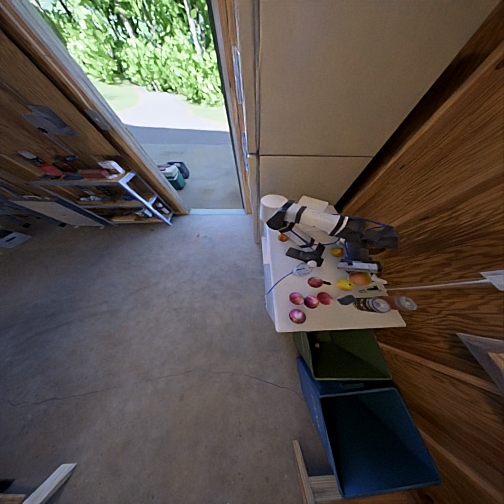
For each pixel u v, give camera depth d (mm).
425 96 588
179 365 989
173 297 1285
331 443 603
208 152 3632
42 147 1107
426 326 611
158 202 1870
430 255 589
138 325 1138
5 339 1060
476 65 452
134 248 1627
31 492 682
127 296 1281
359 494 450
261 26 340
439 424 577
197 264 1511
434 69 414
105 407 859
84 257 1535
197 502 676
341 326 489
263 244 739
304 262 654
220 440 791
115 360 998
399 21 339
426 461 508
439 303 565
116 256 1552
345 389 621
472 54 460
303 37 356
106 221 1808
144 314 1190
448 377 545
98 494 683
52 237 1704
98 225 1795
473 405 482
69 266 1461
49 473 715
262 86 436
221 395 902
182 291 1322
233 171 2962
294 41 361
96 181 1168
